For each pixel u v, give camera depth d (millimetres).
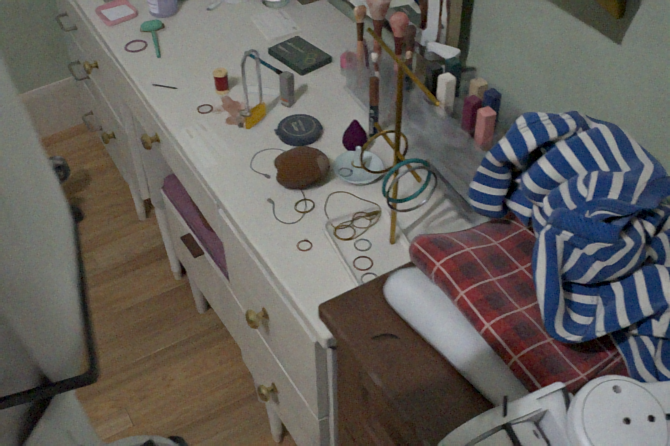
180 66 1431
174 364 1847
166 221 1887
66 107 2507
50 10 2285
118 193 2308
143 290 2023
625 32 955
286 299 1061
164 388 1797
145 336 1911
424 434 738
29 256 218
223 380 1811
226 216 1185
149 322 1943
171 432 1709
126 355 1868
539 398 588
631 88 984
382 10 1243
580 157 747
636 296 686
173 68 1426
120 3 1620
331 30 1512
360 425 947
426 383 781
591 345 736
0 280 211
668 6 876
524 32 1133
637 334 687
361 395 900
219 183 1183
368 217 1112
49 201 271
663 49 910
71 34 2163
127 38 1515
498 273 800
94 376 252
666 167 980
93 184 2341
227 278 1490
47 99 2451
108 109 1784
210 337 1906
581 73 1058
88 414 1745
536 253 704
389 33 1480
